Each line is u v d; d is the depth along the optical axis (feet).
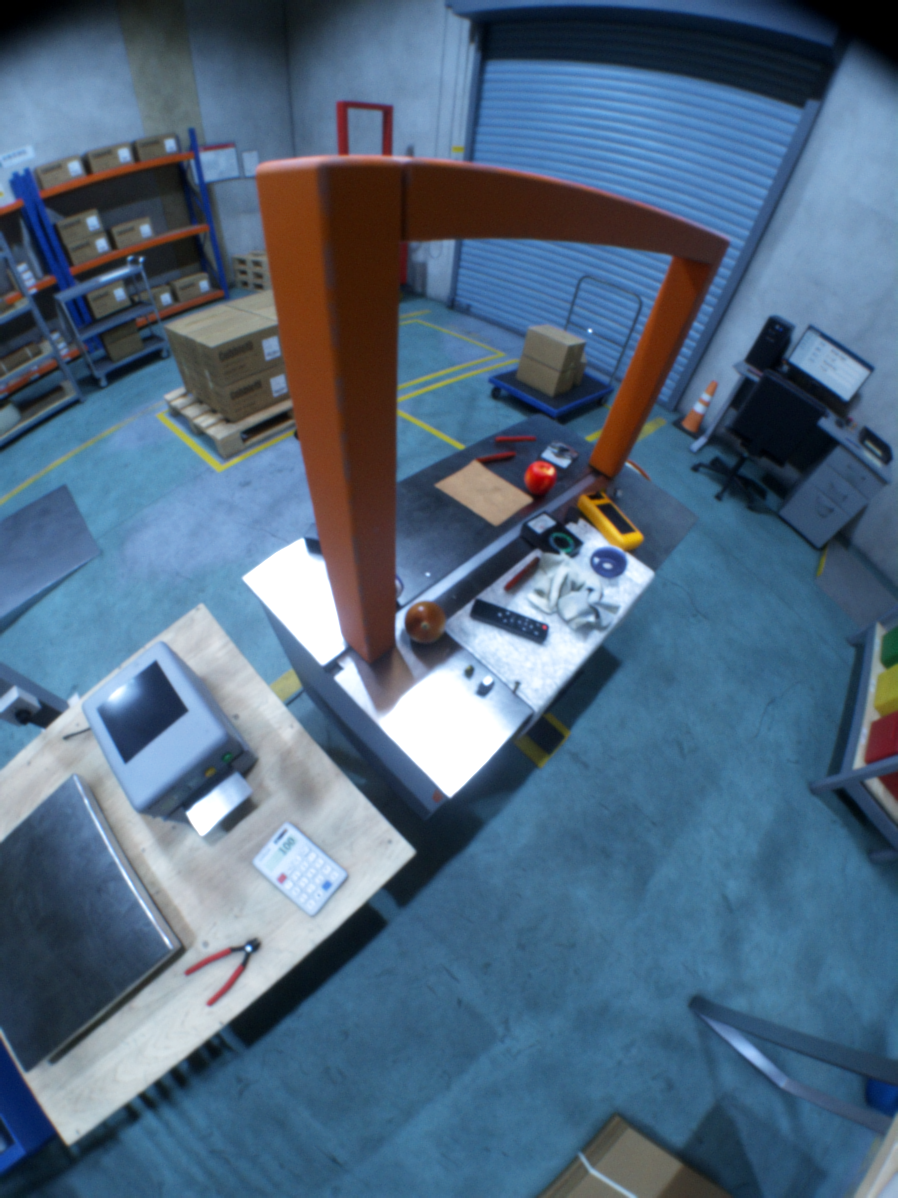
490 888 4.078
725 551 6.689
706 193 4.717
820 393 6.168
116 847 1.947
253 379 6.283
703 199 4.859
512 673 2.408
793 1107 2.760
